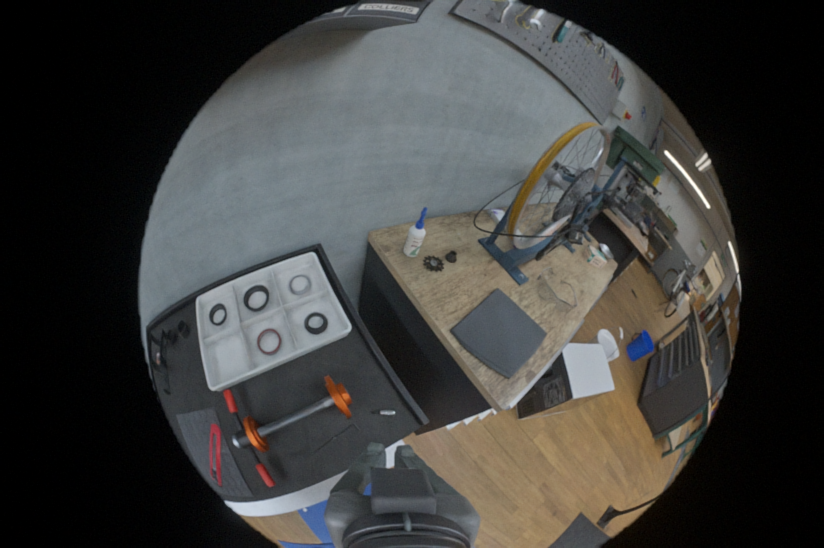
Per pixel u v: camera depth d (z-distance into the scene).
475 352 0.488
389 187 0.554
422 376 0.666
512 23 0.227
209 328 0.308
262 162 0.294
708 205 1.759
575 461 1.125
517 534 0.741
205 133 0.145
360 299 0.848
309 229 0.494
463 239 0.721
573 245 0.999
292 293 0.431
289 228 0.451
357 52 0.223
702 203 2.295
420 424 0.368
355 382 0.378
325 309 0.438
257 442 0.212
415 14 0.117
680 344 1.445
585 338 1.860
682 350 1.359
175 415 0.145
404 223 0.681
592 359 1.076
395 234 0.639
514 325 0.567
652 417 1.398
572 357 1.038
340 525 0.068
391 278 0.606
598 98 0.616
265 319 0.374
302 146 0.329
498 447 1.105
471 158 0.635
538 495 0.940
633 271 3.480
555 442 1.194
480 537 0.718
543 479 1.016
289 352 0.362
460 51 0.307
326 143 0.357
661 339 2.050
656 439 1.335
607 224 1.688
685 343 1.337
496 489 0.939
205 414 0.211
